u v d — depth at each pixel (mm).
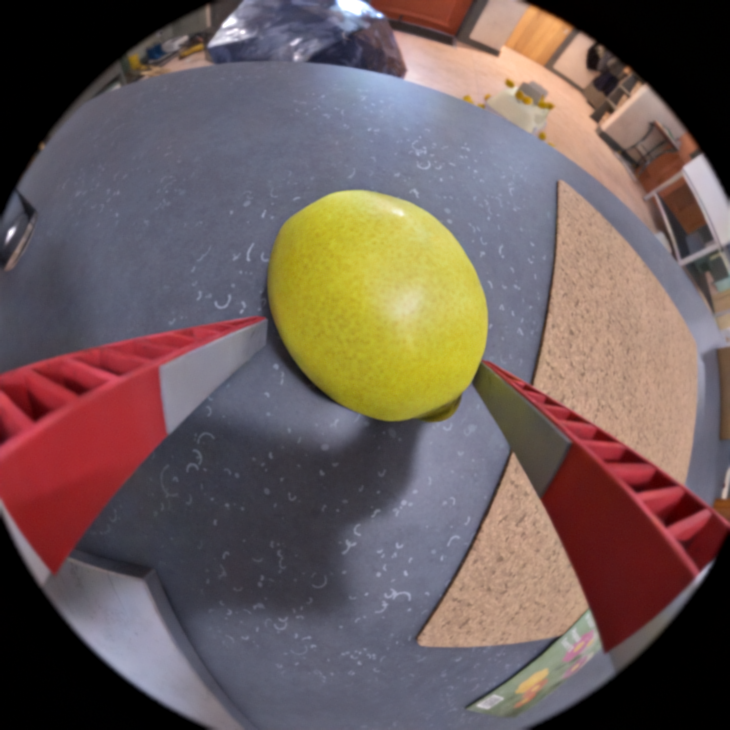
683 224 1774
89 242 121
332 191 155
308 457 132
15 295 99
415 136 177
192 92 153
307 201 151
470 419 149
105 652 58
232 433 127
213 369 70
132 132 137
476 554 135
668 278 238
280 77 170
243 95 159
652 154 1534
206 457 122
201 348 62
